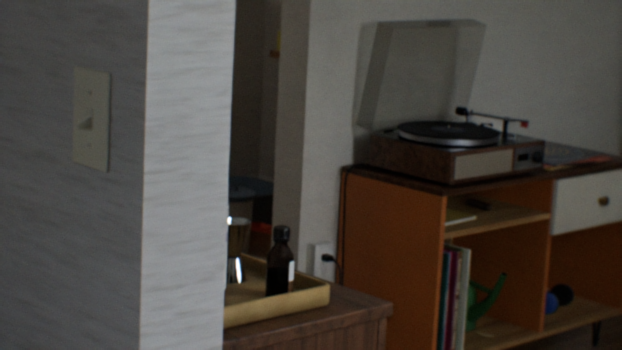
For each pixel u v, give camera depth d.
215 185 1.588
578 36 4.814
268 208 6.185
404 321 3.983
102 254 1.591
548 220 4.190
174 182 1.547
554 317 4.427
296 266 4.077
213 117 1.569
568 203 4.207
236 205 5.634
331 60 4.021
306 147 4.014
